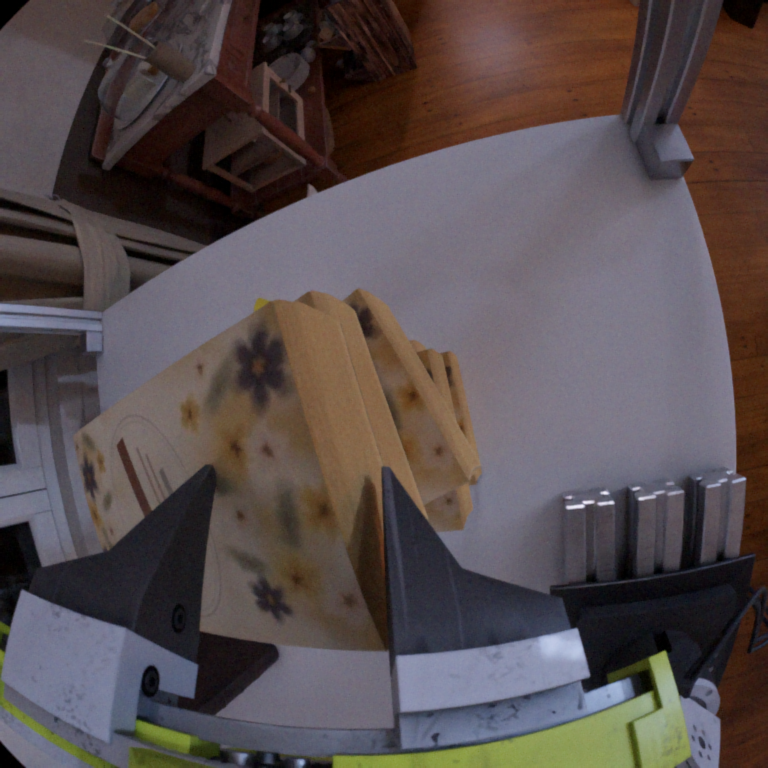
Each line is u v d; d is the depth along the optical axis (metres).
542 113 1.058
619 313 0.270
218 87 0.645
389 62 1.172
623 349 0.270
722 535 0.210
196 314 0.447
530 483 0.303
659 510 0.233
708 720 0.113
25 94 0.428
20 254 0.435
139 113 0.644
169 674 0.062
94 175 0.745
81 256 0.577
